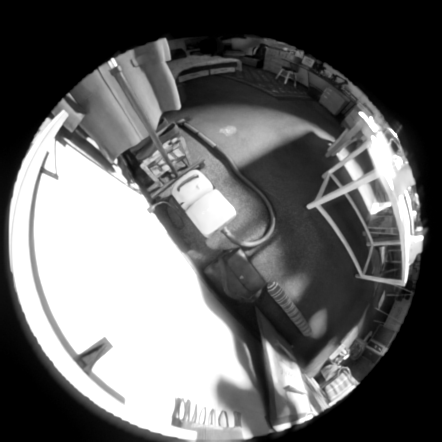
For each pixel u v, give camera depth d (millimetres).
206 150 906
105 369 53
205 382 153
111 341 101
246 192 873
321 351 733
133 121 312
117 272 224
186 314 349
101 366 52
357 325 719
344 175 871
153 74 156
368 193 849
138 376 82
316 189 865
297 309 749
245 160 892
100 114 171
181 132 930
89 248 179
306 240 839
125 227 375
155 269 391
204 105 963
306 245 836
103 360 63
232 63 806
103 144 312
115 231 306
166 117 960
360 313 737
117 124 263
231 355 328
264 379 283
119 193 471
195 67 780
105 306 140
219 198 679
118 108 202
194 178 672
